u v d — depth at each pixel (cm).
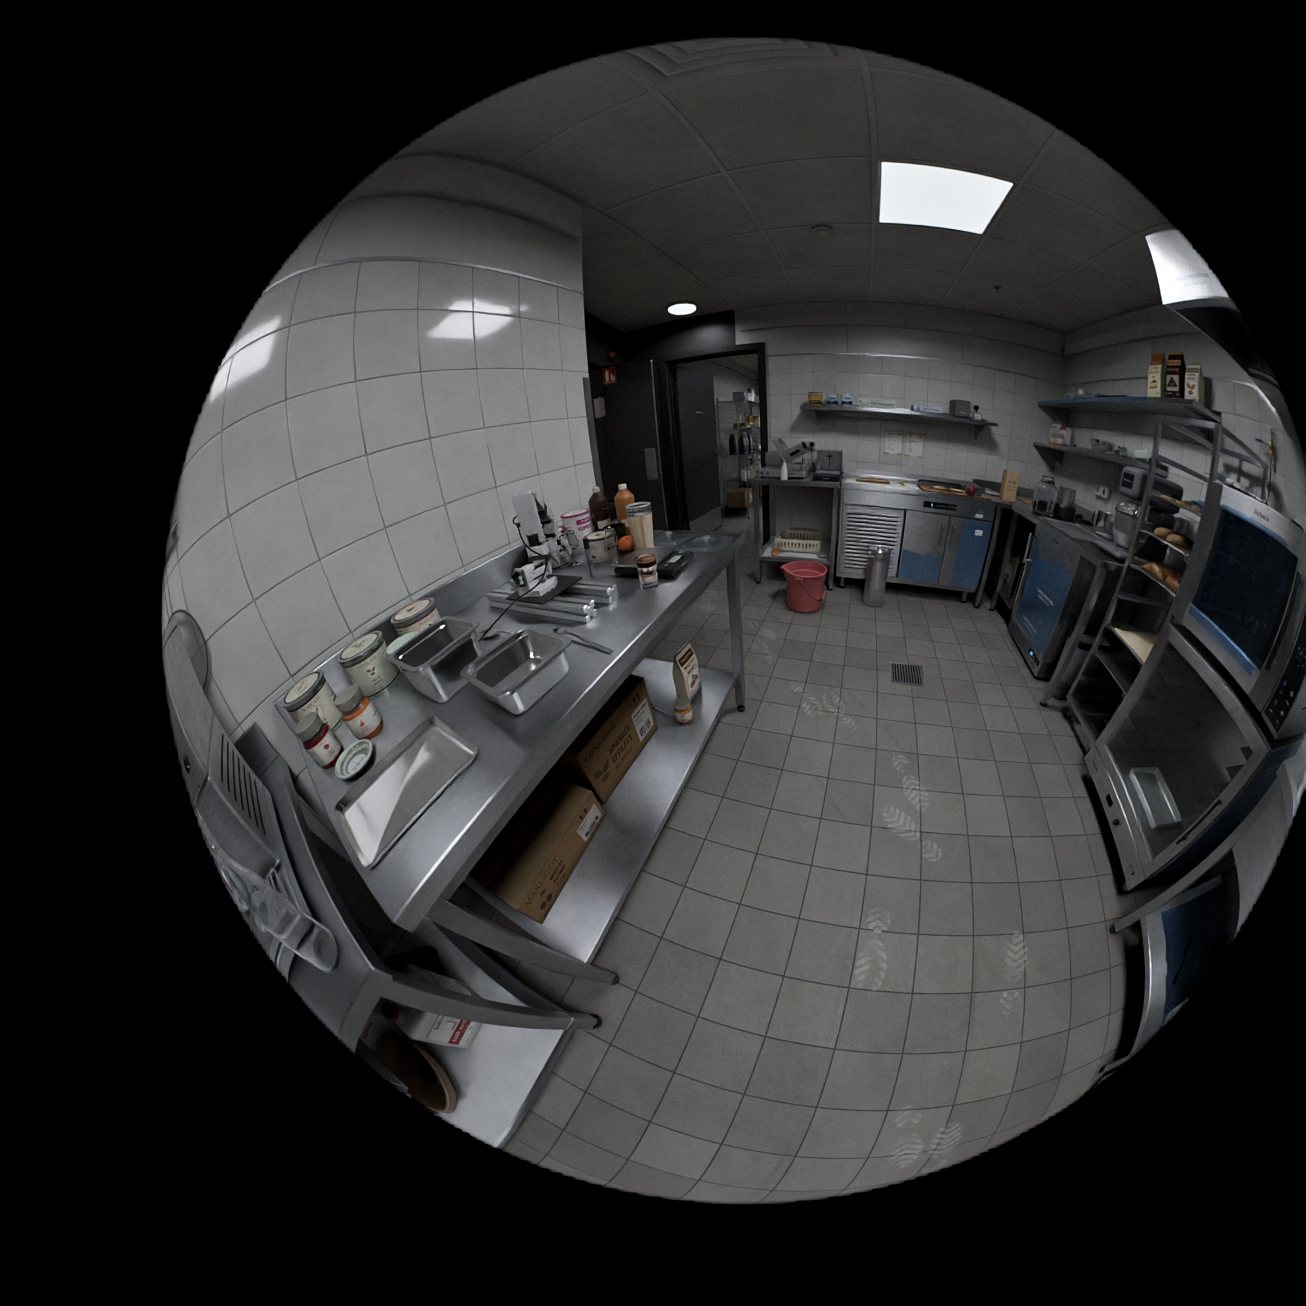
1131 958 35.6
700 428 372.2
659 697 150.7
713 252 140.6
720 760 147.6
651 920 86.9
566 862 78.8
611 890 77.7
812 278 178.2
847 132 40.3
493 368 78.8
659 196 81.3
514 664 61.0
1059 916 65.1
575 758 90.2
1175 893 31.4
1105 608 137.2
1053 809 102.4
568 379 110.7
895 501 236.2
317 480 39.2
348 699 37.2
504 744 44.7
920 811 116.9
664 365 288.8
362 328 34.4
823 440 289.6
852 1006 60.2
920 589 286.7
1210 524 47.0
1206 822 33.3
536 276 77.1
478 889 69.9
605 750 102.8
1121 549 110.2
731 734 160.8
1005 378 207.4
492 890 60.9
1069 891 71.2
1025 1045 31.1
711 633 238.8
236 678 21.9
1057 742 131.5
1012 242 80.3
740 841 113.7
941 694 173.7
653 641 82.6
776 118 36.8
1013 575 223.7
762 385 276.9
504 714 50.4
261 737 26.3
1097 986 35.4
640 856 87.9
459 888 78.4
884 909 86.2
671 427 324.4
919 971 65.7
